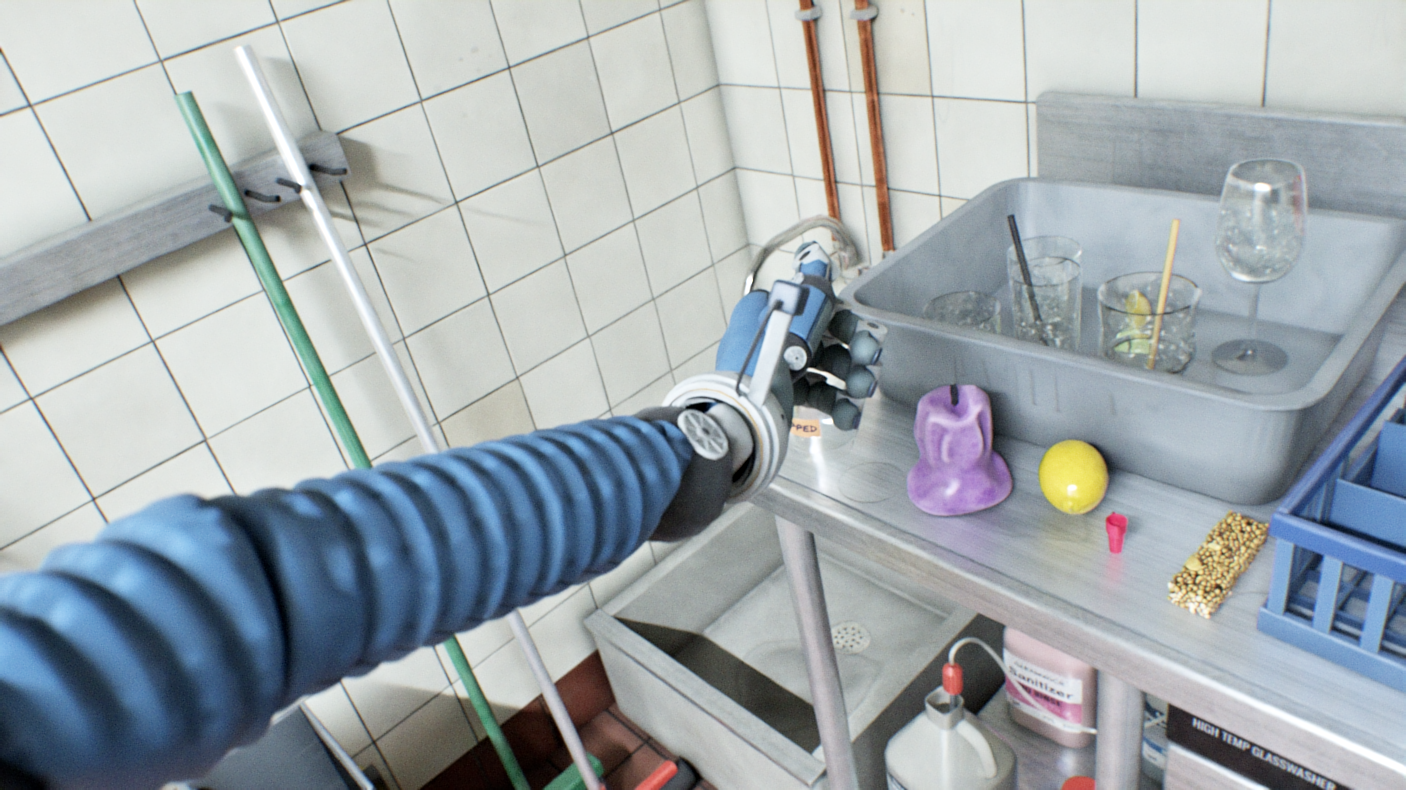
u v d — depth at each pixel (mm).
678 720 1778
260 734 341
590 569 493
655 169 1734
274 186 1263
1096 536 880
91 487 1261
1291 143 1099
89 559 308
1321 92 1074
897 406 1119
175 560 319
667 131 1730
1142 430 896
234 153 1271
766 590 2157
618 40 1613
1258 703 703
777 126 1726
